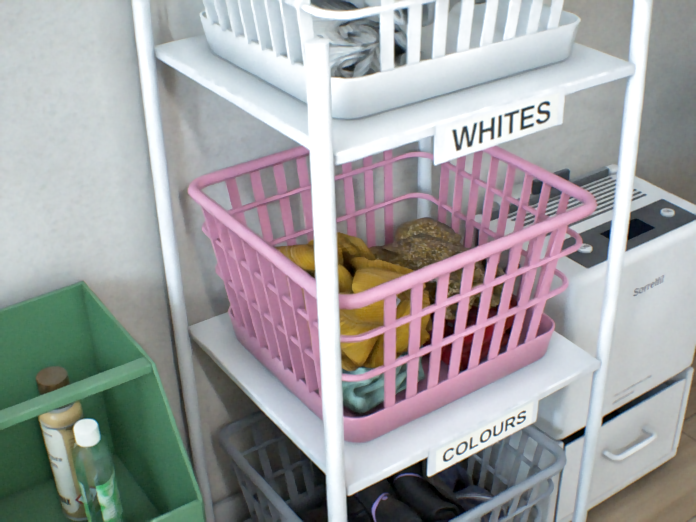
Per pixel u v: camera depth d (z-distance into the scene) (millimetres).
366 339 1113
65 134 1254
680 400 1747
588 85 1108
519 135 1074
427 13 1045
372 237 1521
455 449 1244
